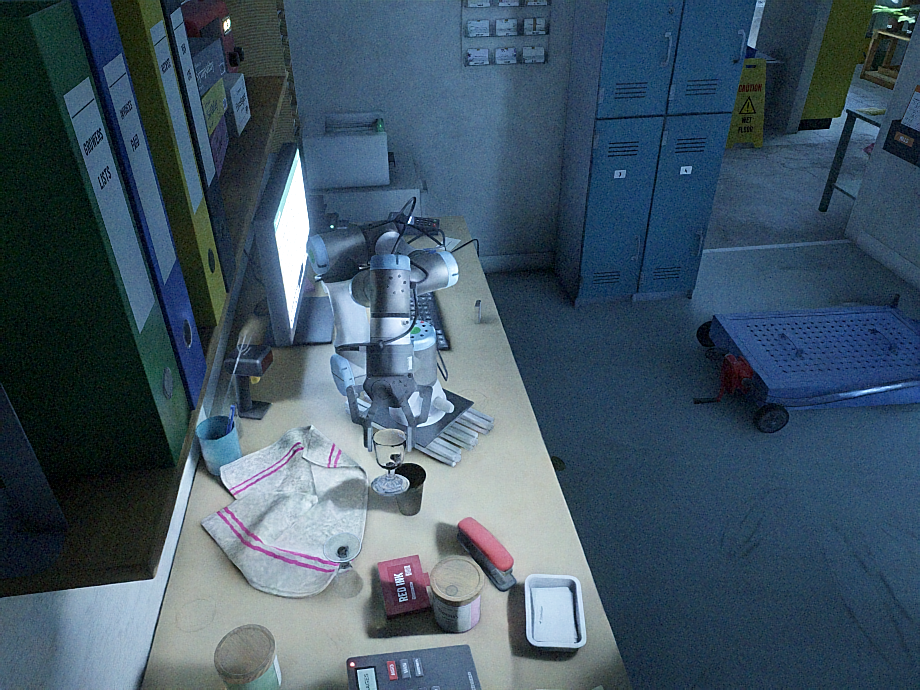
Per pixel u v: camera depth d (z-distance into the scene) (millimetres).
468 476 1416
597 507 2324
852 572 2106
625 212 3118
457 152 3321
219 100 1049
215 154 980
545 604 1149
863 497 2357
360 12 2928
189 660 1089
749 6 2697
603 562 2138
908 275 3573
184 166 590
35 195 385
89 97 401
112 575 439
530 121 3287
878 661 1870
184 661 1087
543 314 3348
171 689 1051
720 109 2912
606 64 2743
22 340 433
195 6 1297
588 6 2840
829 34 5298
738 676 1835
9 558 438
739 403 2777
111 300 426
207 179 661
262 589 1190
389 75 3084
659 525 2259
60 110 363
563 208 3445
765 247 3929
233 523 1310
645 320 3298
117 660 986
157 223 500
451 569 1118
